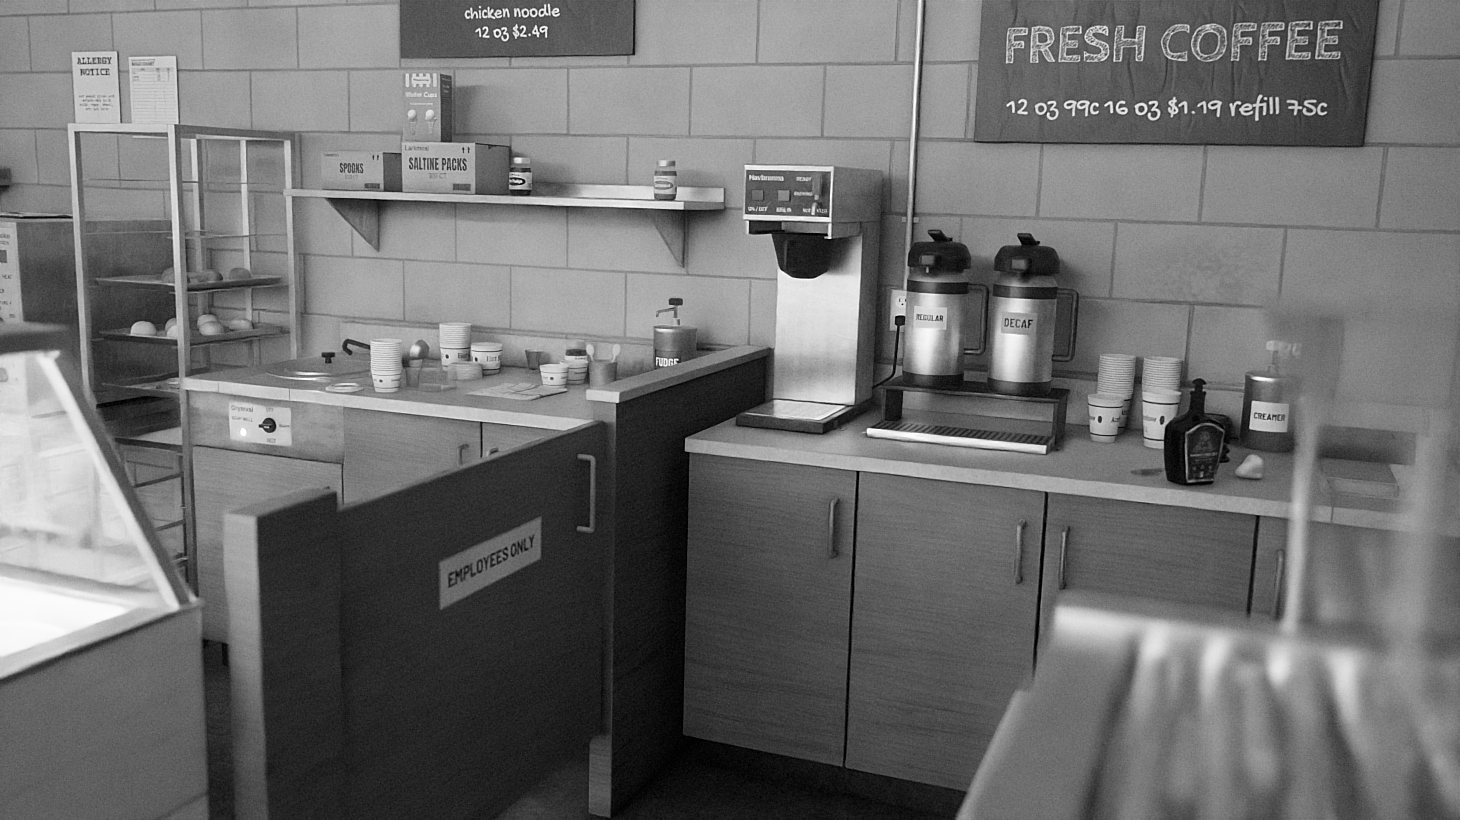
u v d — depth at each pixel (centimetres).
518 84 389.6
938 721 294.7
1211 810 63.0
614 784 299.3
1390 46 300.9
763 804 308.0
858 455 290.8
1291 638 85.1
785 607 305.1
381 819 216.4
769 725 311.4
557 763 275.1
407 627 218.5
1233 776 66.9
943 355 318.0
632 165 379.2
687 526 327.1
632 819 298.9
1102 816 72.5
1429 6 296.8
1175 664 83.6
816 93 354.8
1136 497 268.1
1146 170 325.3
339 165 389.6
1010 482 277.8
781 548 303.3
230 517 180.4
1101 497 271.0
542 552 260.5
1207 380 327.2
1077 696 77.2
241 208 436.8
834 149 355.3
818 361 340.9
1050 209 335.7
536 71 386.6
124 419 471.7
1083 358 338.1
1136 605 91.1
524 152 392.2
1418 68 299.4
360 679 207.4
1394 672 37.2
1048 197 335.4
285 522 184.6
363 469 346.7
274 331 421.3
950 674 291.9
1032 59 329.8
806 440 306.7
